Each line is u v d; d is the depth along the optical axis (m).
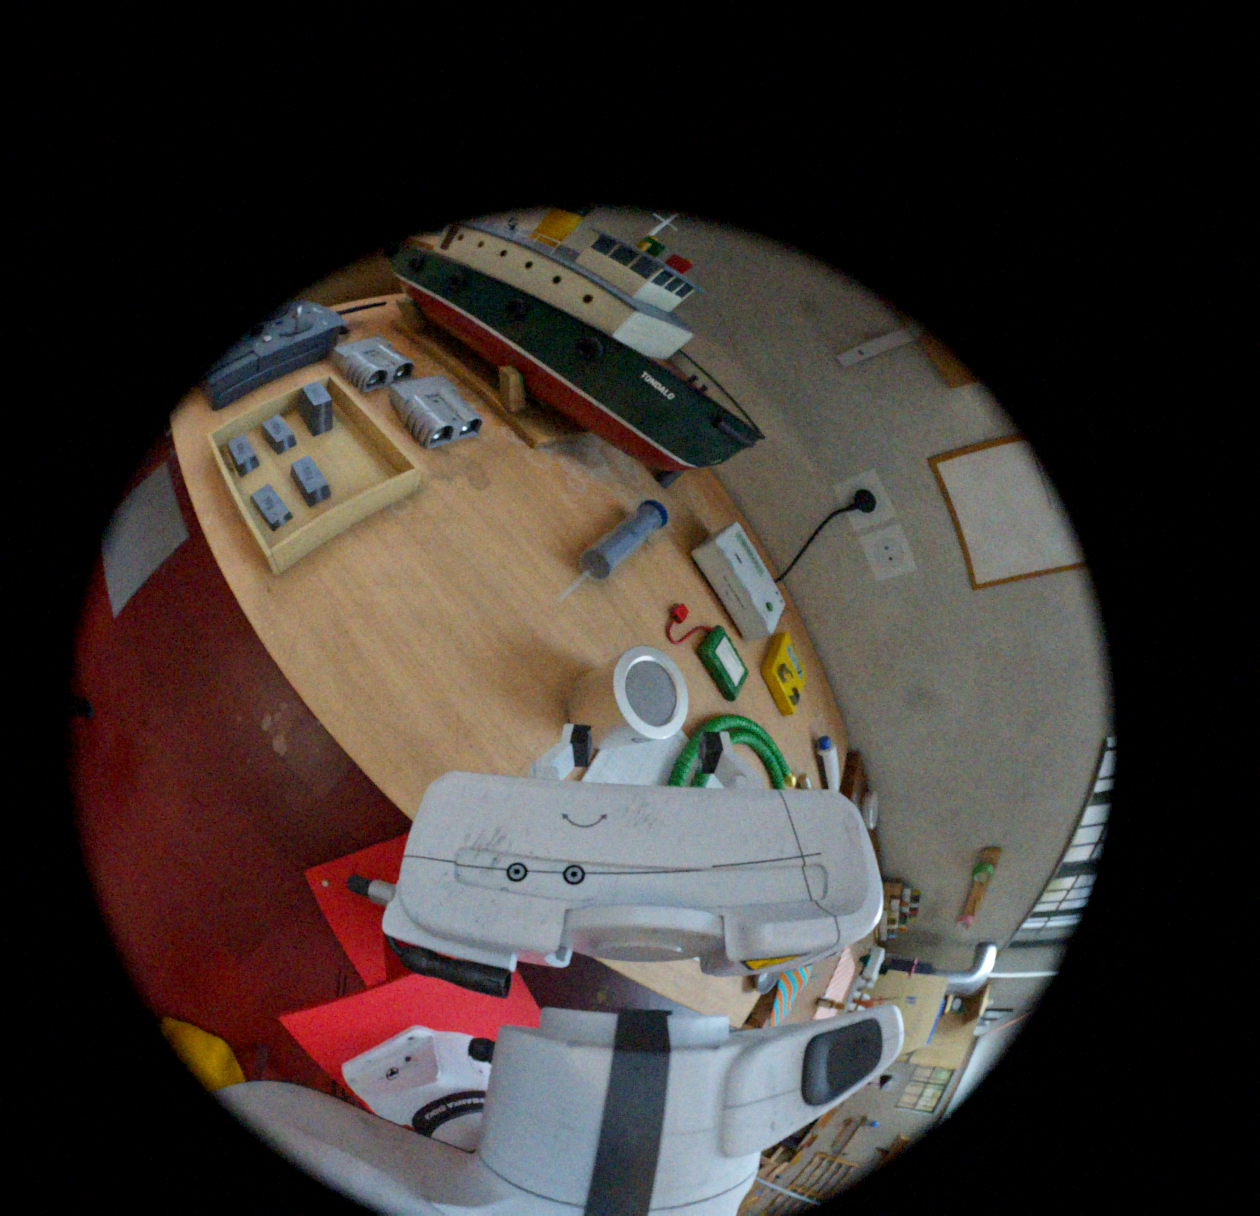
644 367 0.155
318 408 0.121
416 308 0.134
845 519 0.364
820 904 0.096
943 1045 0.695
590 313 0.129
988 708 0.341
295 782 0.694
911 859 0.690
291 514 0.141
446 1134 0.158
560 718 0.248
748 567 0.351
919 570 0.327
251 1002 0.456
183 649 0.488
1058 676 0.182
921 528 0.284
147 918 0.287
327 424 0.142
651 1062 0.051
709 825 0.127
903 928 0.774
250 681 0.632
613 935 0.098
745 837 0.121
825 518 0.386
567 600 0.261
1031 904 0.343
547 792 0.142
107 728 0.278
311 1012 0.228
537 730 0.238
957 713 0.403
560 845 0.124
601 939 0.104
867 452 0.266
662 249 0.067
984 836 0.454
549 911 0.105
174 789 0.455
